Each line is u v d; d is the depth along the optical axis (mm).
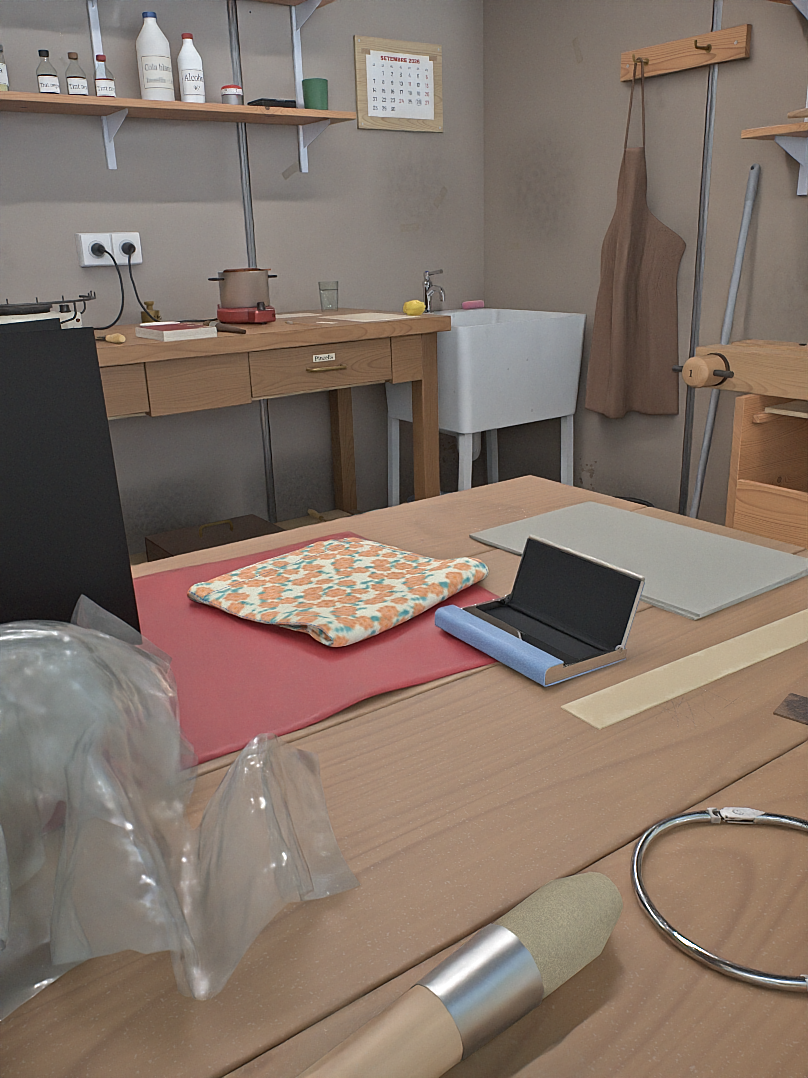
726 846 337
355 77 3004
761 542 661
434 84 3175
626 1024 262
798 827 343
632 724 422
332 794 376
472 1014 246
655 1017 264
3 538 480
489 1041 258
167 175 2731
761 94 2462
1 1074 253
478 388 2871
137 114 2567
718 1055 252
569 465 3233
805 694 444
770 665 475
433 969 260
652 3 2675
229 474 3090
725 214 2624
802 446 2330
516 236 3331
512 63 3171
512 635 490
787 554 624
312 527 731
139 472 2903
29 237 2551
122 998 277
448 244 3388
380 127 3093
